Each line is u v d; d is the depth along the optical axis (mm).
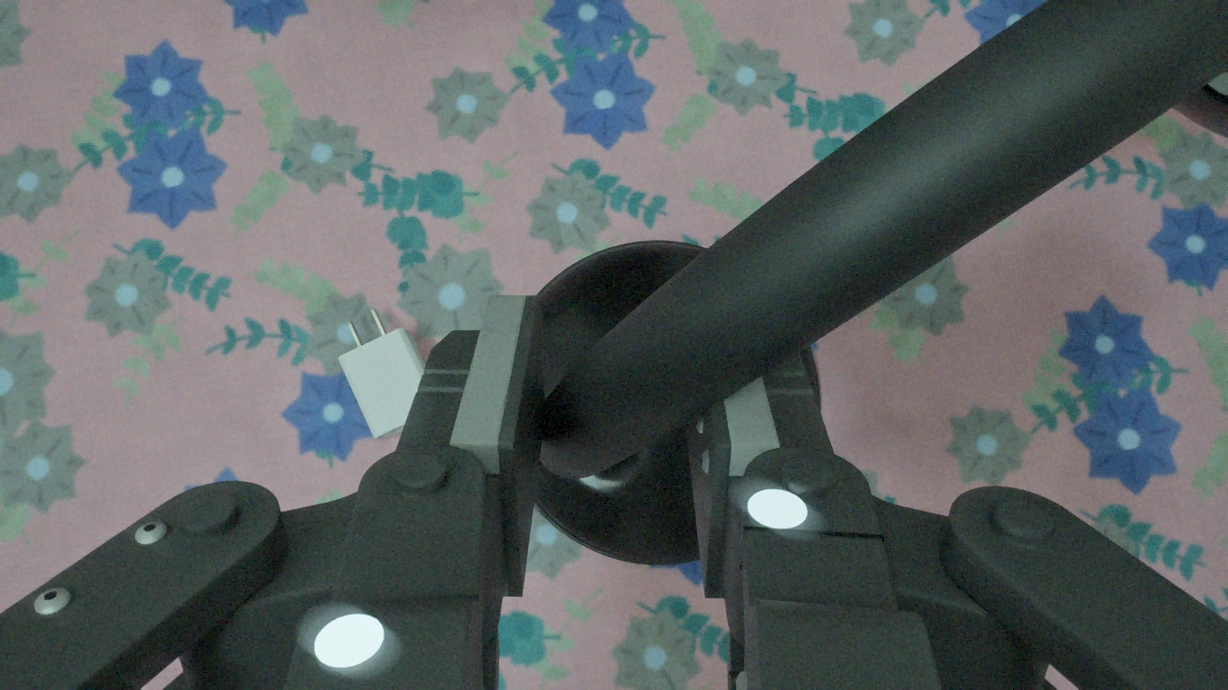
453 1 477
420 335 453
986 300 462
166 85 467
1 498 438
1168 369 459
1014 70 76
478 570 76
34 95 465
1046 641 74
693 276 92
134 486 440
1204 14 76
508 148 467
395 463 89
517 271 458
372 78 470
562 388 118
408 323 454
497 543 94
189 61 469
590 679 433
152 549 79
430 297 456
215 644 81
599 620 437
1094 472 451
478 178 464
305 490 442
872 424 452
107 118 464
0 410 443
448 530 81
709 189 466
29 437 442
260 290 454
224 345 450
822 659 62
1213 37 77
